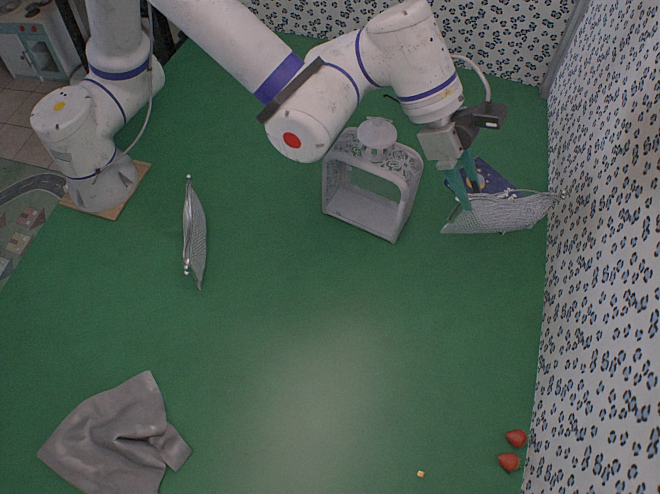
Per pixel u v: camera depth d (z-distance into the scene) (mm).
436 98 620
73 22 1889
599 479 525
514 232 1077
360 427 837
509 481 778
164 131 1249
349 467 798
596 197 817
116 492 744
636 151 678
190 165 1180
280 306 970
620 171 729
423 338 934
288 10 1431
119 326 937
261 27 567
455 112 669
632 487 446
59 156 927
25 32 2207
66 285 986
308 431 833
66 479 743
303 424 840
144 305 965
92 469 761
